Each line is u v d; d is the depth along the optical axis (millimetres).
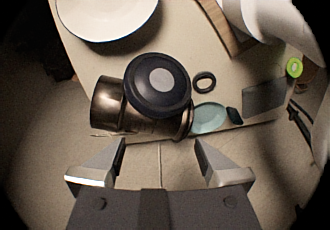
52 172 539
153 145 574
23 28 594
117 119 260
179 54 291
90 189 56
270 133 497
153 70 255
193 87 339
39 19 729
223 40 257
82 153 597
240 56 290
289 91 352
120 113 258
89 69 303
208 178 87
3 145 575
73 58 280
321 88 547
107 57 288
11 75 684
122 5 213
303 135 436
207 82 338
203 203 52
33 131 783
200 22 244
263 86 332
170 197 56
